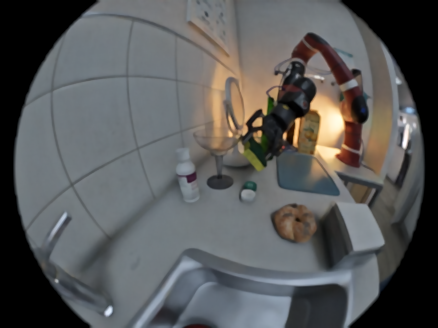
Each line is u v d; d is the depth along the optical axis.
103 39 0.060
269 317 0.104
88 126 0.112
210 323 0.105
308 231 0.158
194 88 0.350
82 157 0.111
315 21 0.279
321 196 0.257
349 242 0.084
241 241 0.185
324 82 0.592
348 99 0.288
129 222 0.205
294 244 0.162
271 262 0.142
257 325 0.091
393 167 0.895
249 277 0.125
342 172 0.405
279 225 0.187
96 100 0.112
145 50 0.153
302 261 0.130
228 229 0.209
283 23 0.445
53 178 0.060
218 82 0.499
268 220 0.220
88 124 0.111
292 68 0.388
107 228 0.153
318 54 0.487
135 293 0.085
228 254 0.164
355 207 0.128
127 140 0.190
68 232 0.072
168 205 0.267
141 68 0.167
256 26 0.553
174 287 0.111
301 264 0.126
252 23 0.544
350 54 0.296
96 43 0.053
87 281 0.056
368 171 0.375
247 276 0.127
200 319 0.113
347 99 0.294
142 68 0.169
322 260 0.117
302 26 0.387
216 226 0.216
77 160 0.103
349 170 0.411
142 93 0.193
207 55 0.363
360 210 0.117
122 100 0.158
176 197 0.293
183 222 0.225
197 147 0.437
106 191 0.158
